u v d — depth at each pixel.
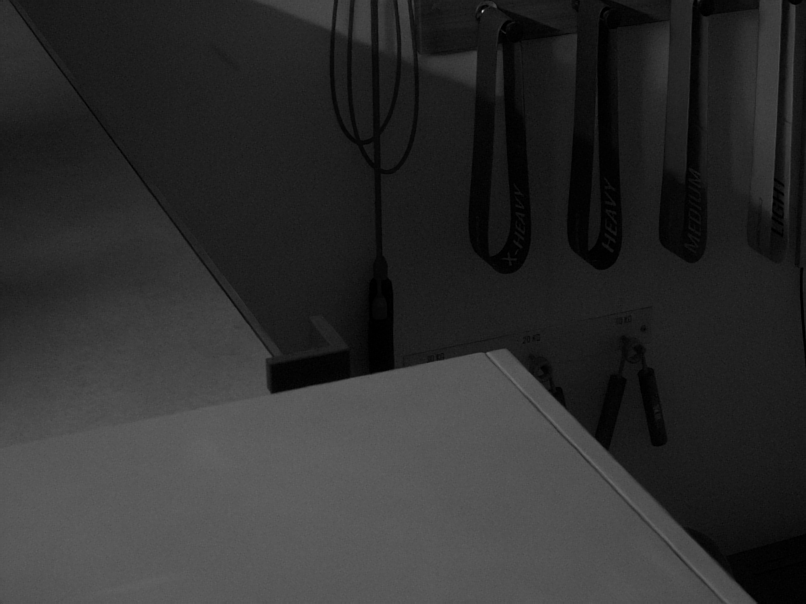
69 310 1.081
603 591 0.760
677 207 2.414
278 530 0.804
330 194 2.316
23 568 0.780
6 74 1.438
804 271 2.604
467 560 0.782
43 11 2.121
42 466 0.852
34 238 1.169
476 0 2.286
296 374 0.937
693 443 2.625
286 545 0.794
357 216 2.338
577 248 2.398
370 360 2.344
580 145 2.358
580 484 0.832
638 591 0.760
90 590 0.766
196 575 0.775
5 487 0.836
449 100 2.334
